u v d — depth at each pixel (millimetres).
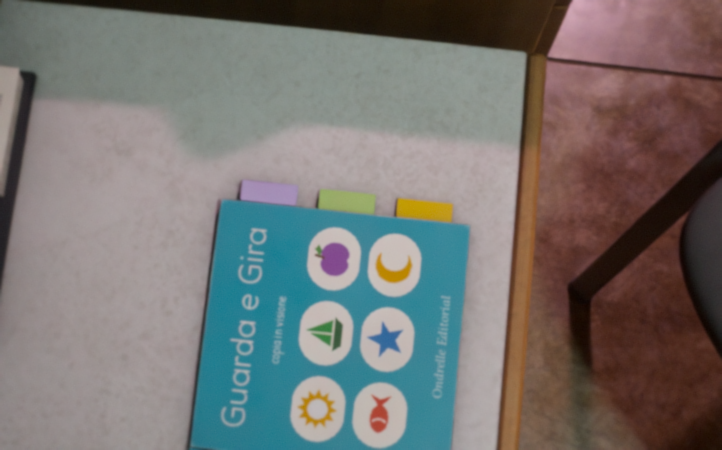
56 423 870
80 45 936
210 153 921
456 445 880
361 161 925
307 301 890
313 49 944
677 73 1794
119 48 937
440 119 936
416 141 931
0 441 865
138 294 895
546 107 1769
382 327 888
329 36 947
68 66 932
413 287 896
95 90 929
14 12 940
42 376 878
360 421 872
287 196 907
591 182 1747
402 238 903
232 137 925
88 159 916
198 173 917
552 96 1773
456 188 924
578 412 1671
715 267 1257
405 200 915
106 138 920
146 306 893
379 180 922
